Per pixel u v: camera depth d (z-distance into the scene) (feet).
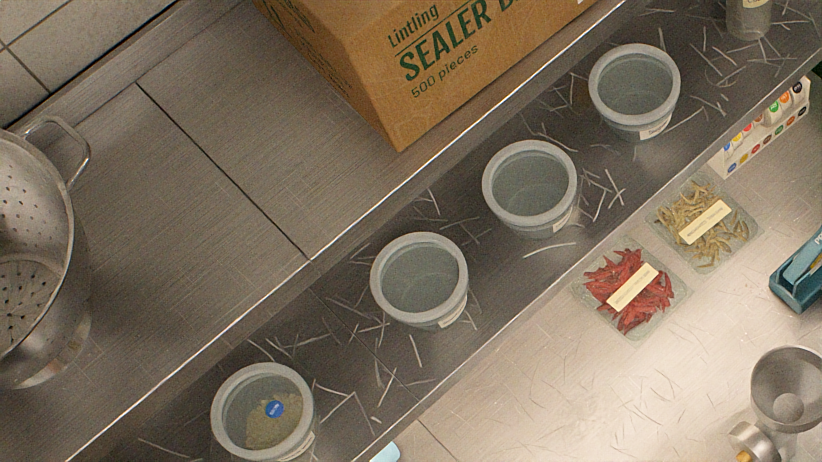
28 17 2.981
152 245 3.084
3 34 2.963
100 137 3.203
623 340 5.880
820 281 5.779
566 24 3.269
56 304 2.624
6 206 2.948
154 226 3.103
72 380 2.961
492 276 4.339
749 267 5.993
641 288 5.886
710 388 5.778
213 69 3.266
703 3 4.721
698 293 5.954
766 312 5.905
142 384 2.951
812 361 4.831
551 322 5.927
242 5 3.337
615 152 4.500
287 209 3.107
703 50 4.645
